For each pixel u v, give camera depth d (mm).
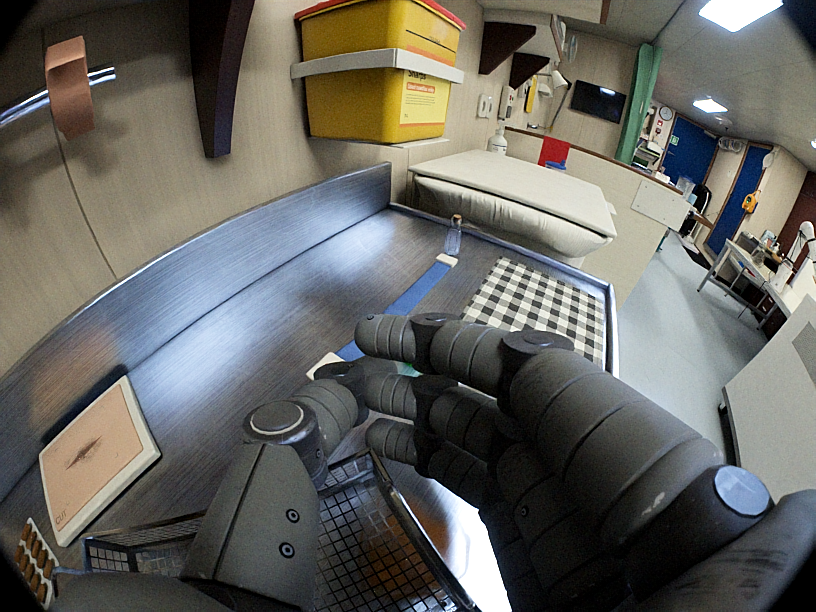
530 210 431
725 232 2203
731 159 1988
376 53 199
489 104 824
